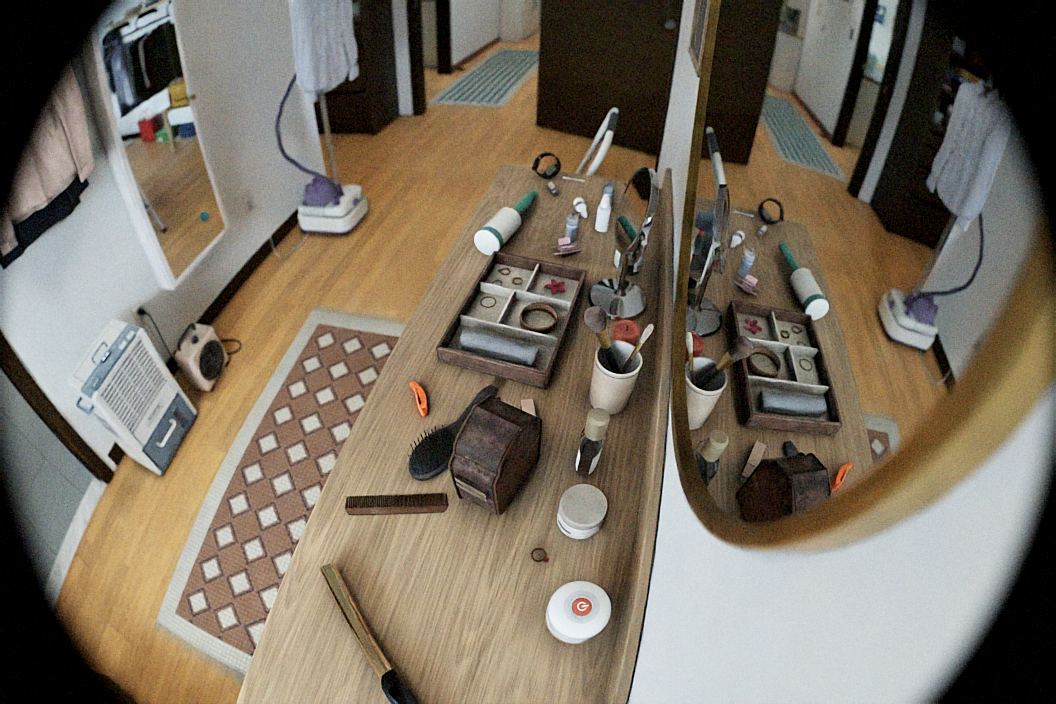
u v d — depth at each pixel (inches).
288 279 86.91
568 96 125.63
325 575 21.59
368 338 76.84
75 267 44.17
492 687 19.09
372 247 93.59
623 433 29.31
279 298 83.23
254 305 81.91
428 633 20.85
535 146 126.62
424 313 35.79
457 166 117.41
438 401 30.53
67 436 44.96
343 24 71.04
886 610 4.51
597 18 104.96
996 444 3.12
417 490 26.33
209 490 56.44
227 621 44.37
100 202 46.16
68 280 43.23
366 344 75.96
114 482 54.37
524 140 129.30
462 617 21.56
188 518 53.07
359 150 125.75
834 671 5.05
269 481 58.57
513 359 32.02
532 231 43.20
